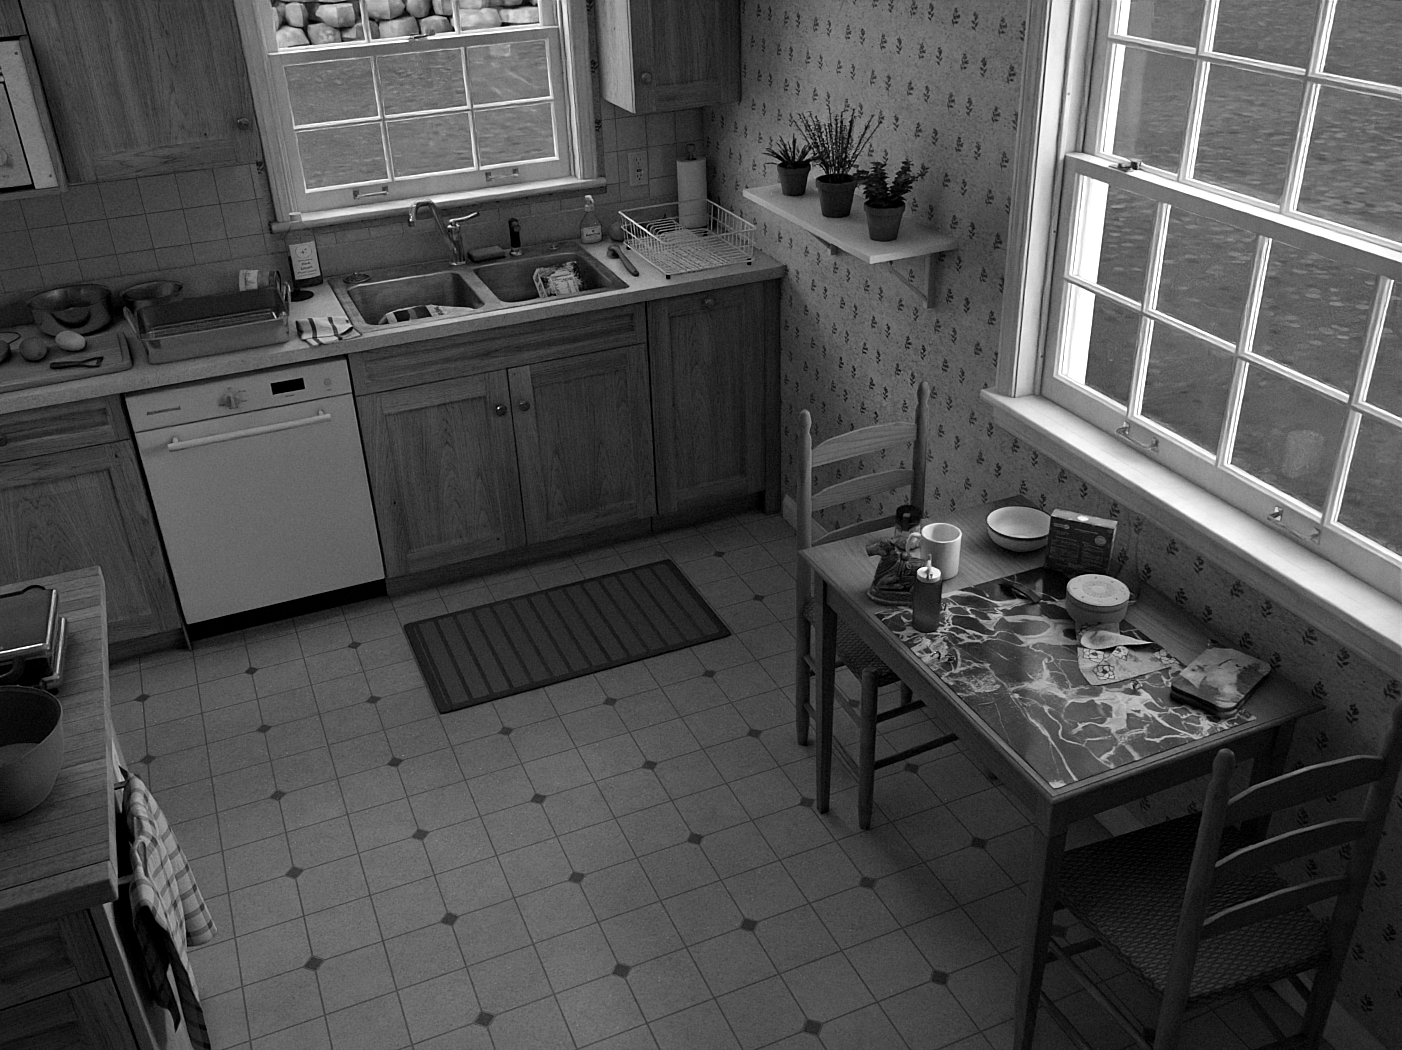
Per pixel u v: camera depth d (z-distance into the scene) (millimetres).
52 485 3516
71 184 3744
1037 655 2474
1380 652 2221
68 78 3344
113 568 3680
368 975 2790
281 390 3629
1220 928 2054
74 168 3440
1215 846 1929
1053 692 2370
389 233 4169
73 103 3373
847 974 2745
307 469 3767
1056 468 2991
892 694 3600
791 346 4173
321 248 4094
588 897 2967
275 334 3604
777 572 4196
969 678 2417
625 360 4037
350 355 3680
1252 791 1918
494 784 3326
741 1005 2684
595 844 3119
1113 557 2867
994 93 2895
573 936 2866
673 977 2755
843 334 3822
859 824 3132
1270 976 2157
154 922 2078
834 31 3483
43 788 1899
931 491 3547
